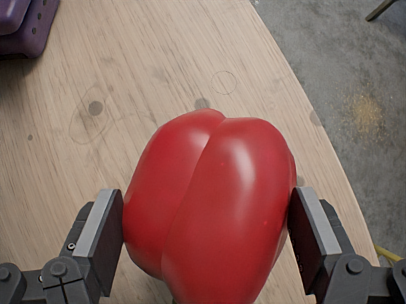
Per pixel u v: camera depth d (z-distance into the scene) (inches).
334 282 2.70
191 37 8.84
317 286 3.30
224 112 8.52
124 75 8.62
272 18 47.69
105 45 8.76
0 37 7.16
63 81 8.56
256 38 8.89
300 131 8.49
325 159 8.38
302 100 8.63
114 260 3.95
